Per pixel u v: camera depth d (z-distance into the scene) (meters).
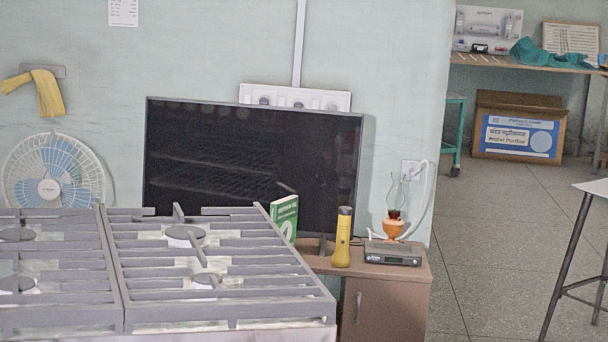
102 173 3.144
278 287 1.765
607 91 7.053
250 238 2.028
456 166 6.765
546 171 7.176
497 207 6.087
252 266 1.863
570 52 7.239
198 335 1.660
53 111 3.364
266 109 3.169
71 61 3.376
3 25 3.350
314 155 3.204
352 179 3.221
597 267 5.085
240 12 3.321
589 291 4.716
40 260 1.929
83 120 3.427
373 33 3.328
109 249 1.914
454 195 6.290
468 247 5.244
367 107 3.391
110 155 3.456
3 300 1.623
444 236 5.404
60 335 1.597
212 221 2.265
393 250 3.218
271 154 3.206
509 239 5.446
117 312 1.612
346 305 3.148
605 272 4.188
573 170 7.280
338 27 3.325
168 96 3.398
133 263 1.846
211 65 3.368
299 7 3.299
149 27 3.340
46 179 3.103
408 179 3.443
